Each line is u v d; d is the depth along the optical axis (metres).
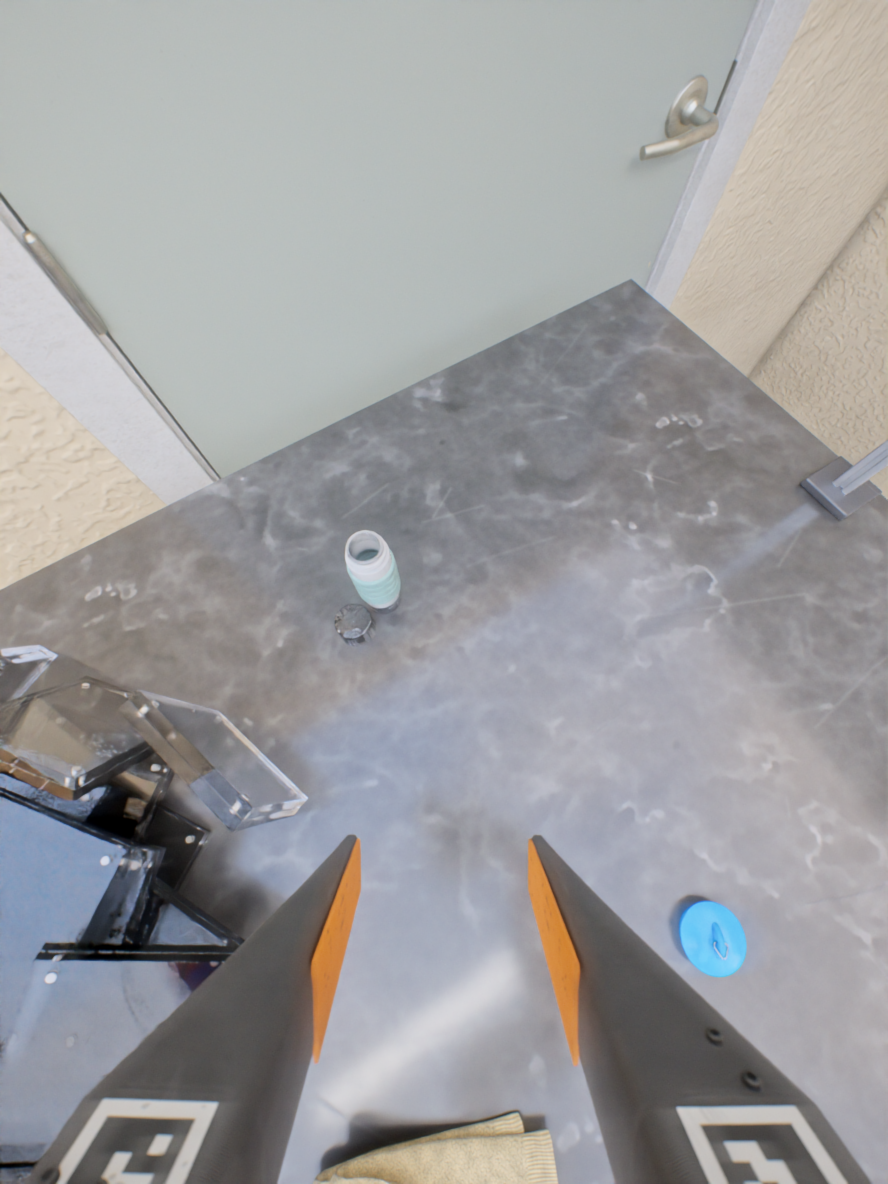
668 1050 0.077
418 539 0.521
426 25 0.412
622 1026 0.082
